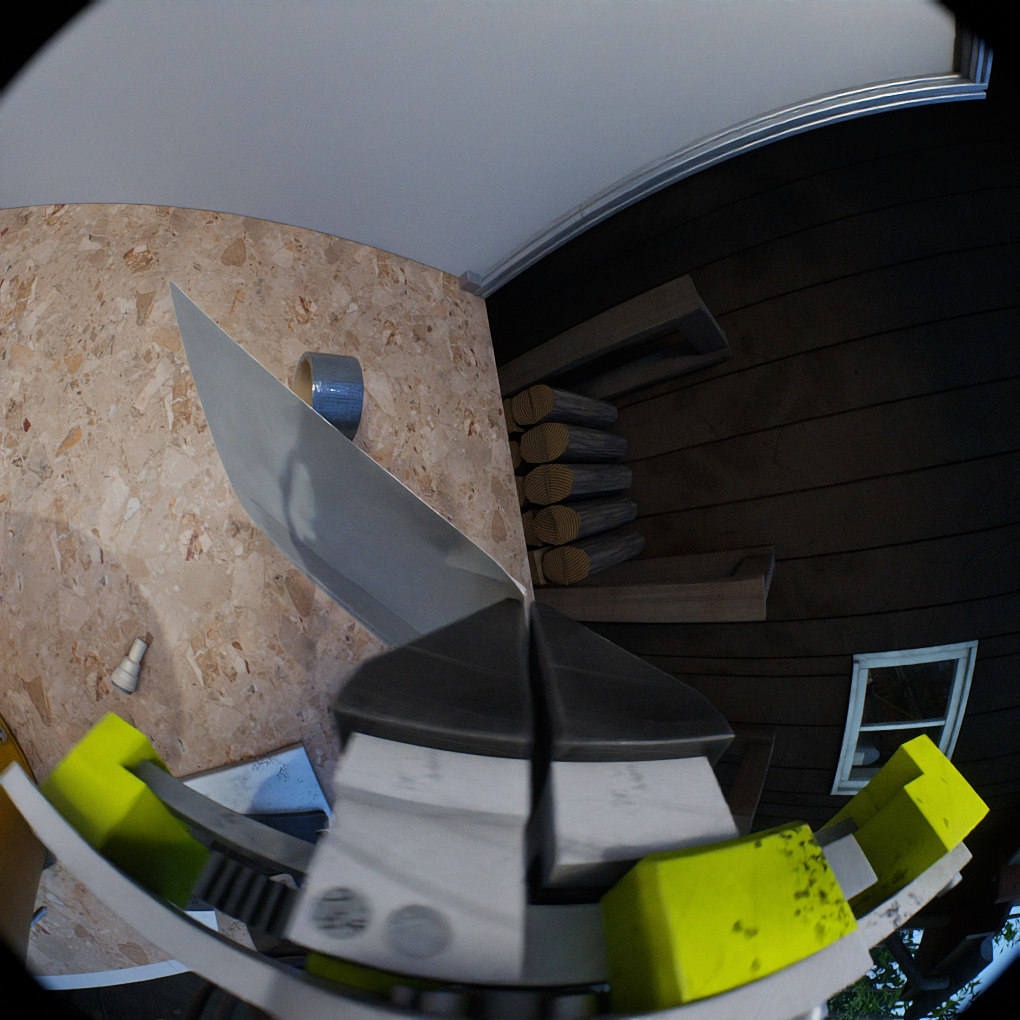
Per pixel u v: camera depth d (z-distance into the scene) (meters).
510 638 0.069
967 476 0.480
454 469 0.489
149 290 0.208
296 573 0.321
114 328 0.185
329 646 0.333
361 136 0.233
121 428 0.200
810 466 0.830
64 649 0.137
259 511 0.210
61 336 0.139
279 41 0.086
